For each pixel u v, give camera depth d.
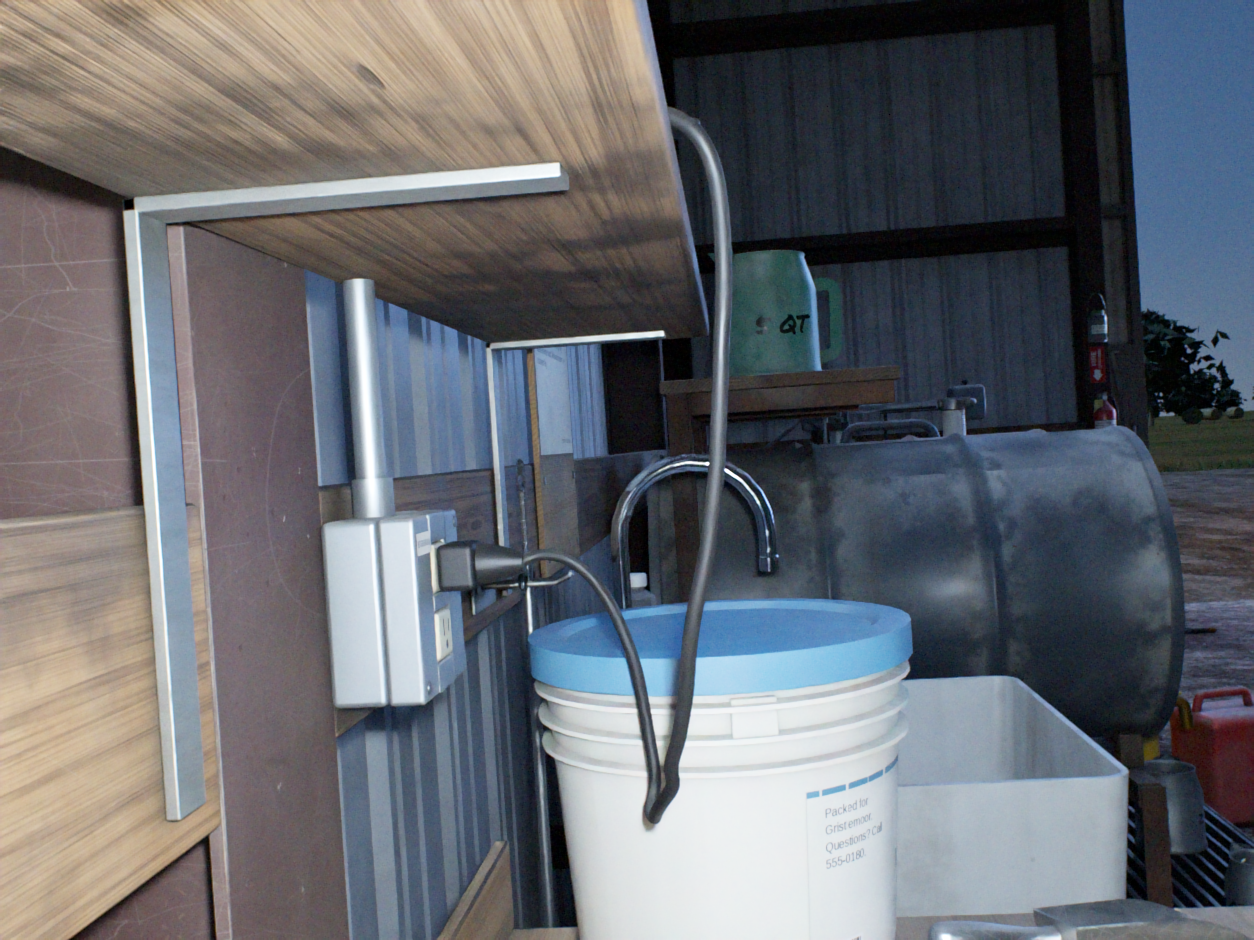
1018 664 2.076
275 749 0.590
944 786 1.288
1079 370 7.678
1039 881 1.288
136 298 0.468
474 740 1.913
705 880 0.739
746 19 7.692
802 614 0.896
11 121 0.361
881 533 2.106
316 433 1.278
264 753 0.577
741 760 0.731
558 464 1.546
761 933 0.740
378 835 1.442
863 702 0.761
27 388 0.607
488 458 2.160
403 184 0.458
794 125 7.890
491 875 0.900
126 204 0.467
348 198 0.467
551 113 0.390
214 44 0.308
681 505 2.086
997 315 7.829
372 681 0.670
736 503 2.171
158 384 0.475
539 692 0.811
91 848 0.422
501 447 1.172
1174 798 2.528
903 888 1.300
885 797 0.786
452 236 0.593
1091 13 7.822
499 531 1.158
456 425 1.925
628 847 0.758
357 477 0.715
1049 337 7.799
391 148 0.420
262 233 0.556
